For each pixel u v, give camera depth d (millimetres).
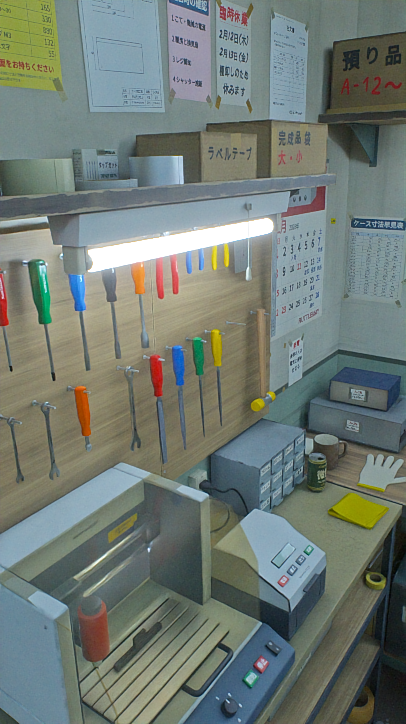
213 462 1545
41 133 943
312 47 1629
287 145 1245
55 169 794
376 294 2055
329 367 2160
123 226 868
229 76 1330
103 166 1012
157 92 1146
